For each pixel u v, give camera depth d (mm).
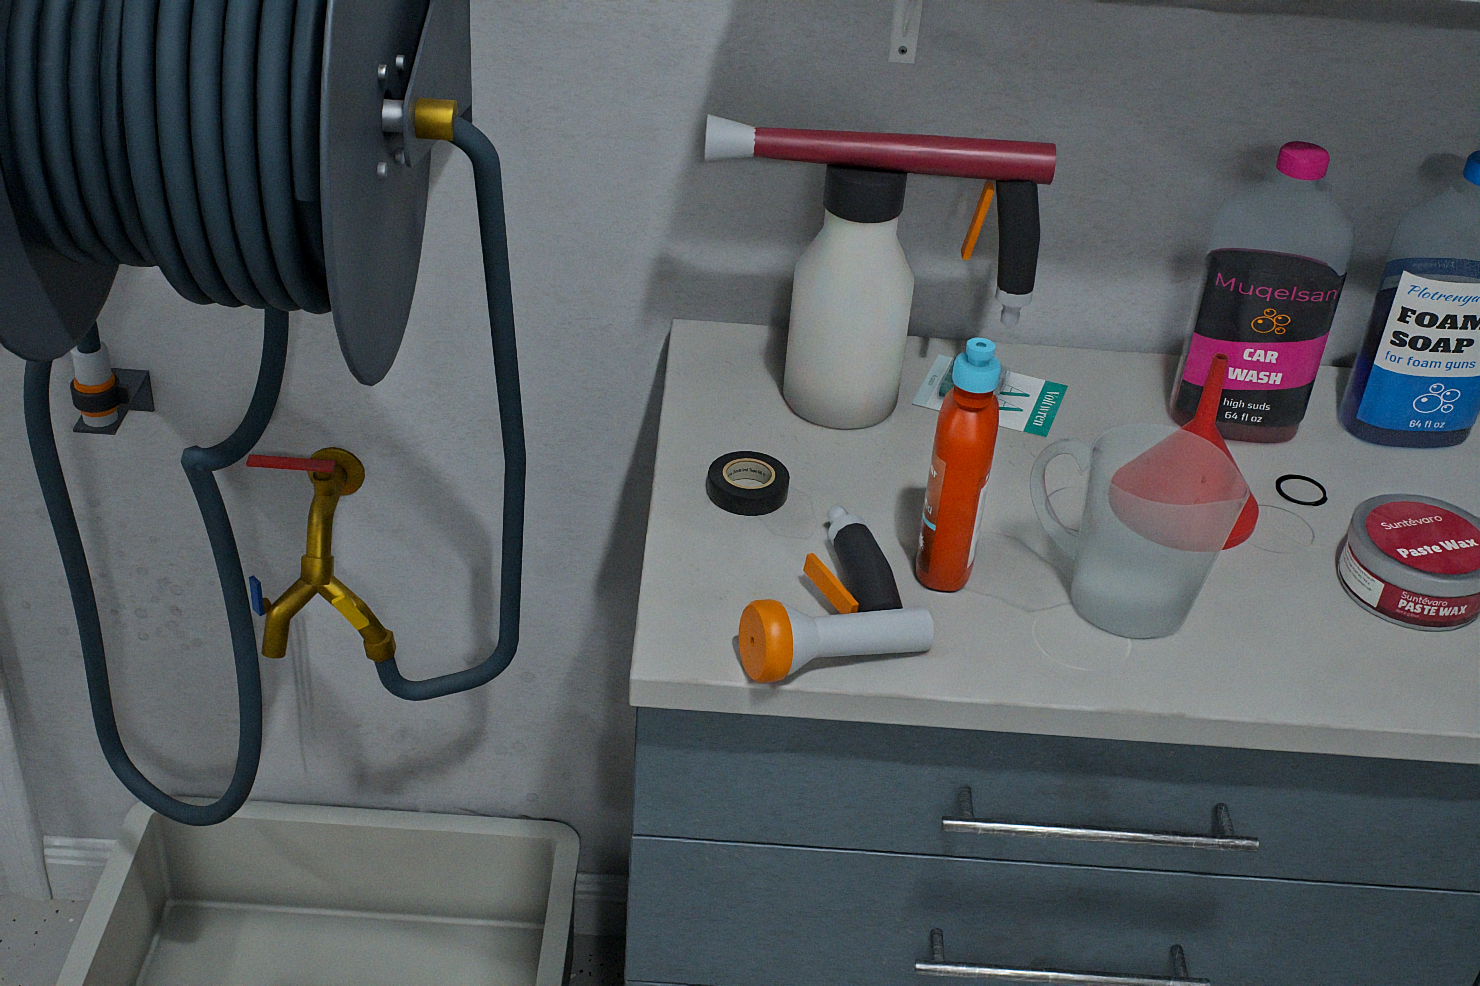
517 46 1585
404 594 1955
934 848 1429
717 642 1342
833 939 1496
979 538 1470
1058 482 1543
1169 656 1364
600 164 1649
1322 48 1564
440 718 2062
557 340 1761
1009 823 1355
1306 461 1595
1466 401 1593
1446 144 1613
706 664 1321
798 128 1623
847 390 1559
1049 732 1325
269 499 1885
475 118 1626
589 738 2074
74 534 1667
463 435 1830
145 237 1288
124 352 1784
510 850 2126
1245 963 1498
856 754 1371
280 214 1235
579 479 1858
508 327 1535
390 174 1373
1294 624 1406
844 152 1469
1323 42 1561
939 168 1473
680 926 1492
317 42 1203
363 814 2123
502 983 2128
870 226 1489
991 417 1335
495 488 1868
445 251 1707
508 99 1614
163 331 1768
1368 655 1381
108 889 2006
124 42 1199
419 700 1879
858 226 1489
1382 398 1591
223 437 1840
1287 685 1346
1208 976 1509
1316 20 1550
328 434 1834
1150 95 1594
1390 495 1467
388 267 1397
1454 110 1594
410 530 1904
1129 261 1692
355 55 1223
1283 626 1403
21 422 1837
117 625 1994
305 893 2181
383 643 1825
